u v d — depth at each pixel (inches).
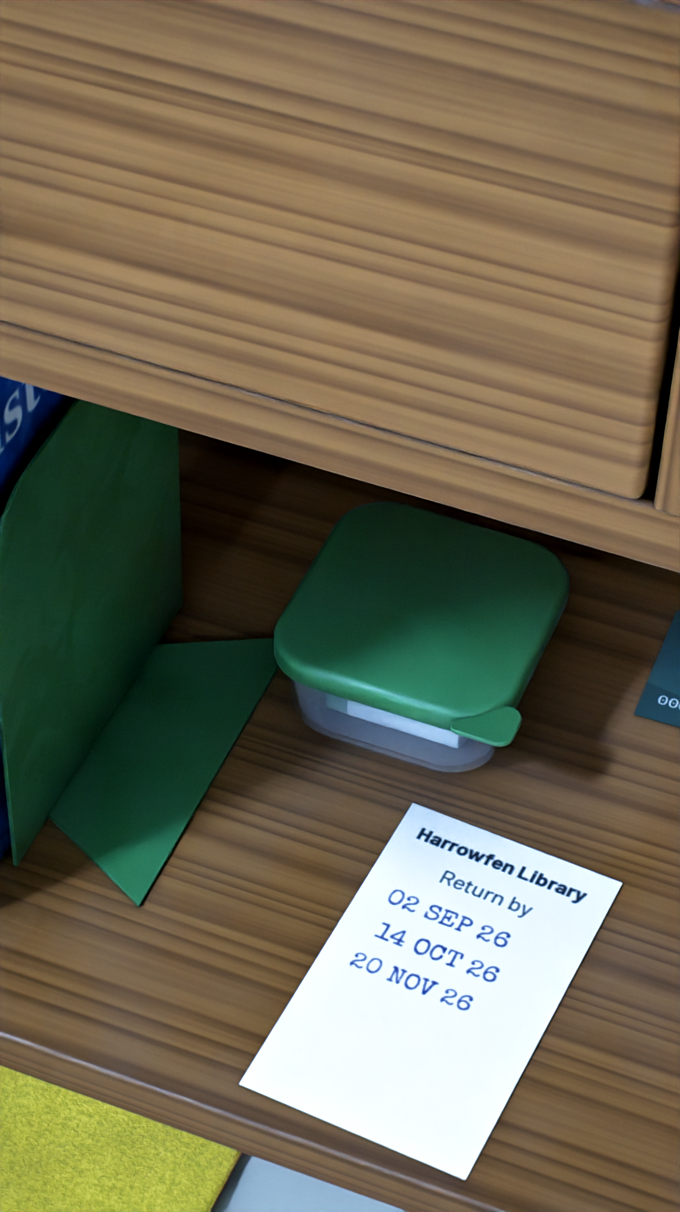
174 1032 32.18
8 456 30.34
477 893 33.77
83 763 35.08
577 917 33.55
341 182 21.06
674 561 22.67
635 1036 32.32
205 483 39.05
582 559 38.14
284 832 34.43
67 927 33.25
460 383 22.01
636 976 32.96
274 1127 31.27
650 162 19.82
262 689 36.10
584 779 35.21
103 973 32.77
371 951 33.08
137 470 33.91
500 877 33.97
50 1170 41.88
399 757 35.39
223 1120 31.47
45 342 23.78
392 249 21.33
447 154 20.48
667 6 18.89
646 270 20.51
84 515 32.57
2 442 30.06
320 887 33.81
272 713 35.88
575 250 20.64
